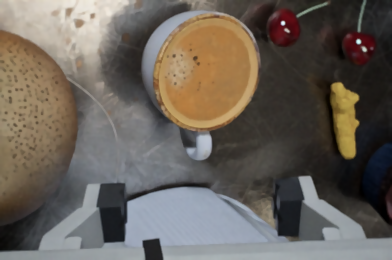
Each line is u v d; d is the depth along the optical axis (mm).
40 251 178
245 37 310
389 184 417
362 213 466
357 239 179
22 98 233
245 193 404
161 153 362
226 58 309
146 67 301
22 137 232
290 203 210
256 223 351
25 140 233
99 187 220
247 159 395
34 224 339
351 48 383
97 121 336
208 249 176
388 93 436
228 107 320
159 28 305
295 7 373
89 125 334
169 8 334
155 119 353
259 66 319
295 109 400
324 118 415
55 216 343
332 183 440
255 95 381
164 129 358
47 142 242
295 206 211
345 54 389
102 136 340
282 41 352
